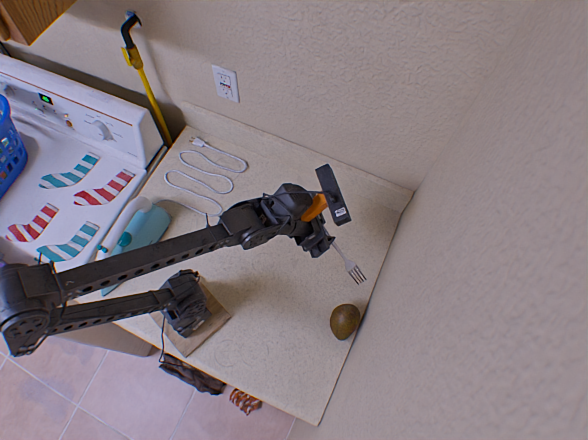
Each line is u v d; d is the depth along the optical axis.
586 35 0.283
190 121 1.190
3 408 1.632
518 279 0.258
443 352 0.340
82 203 1.094
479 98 0.656
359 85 0.798
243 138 1.144
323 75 0.817
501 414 0.203
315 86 0.857
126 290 1.002
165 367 1.743
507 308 0.256
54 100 1.097
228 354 0.947
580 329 0.169
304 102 0.921
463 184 0.533
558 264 0.214
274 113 1.011
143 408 1.684
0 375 1.694
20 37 0.585
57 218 1.076
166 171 1.153
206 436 1.650
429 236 0.619
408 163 0.950
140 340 1.611
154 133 1.115
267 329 0.977
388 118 0.845
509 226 0.312
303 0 0.672
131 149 1.112
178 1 0.795
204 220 1.092
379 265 1.057
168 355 1.743
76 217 1.080
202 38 0.871
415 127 0.832
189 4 0.791
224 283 1.021
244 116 1.082
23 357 1.740
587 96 0.251
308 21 0.709
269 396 0.911
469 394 0.254
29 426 1.610
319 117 0.946
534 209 0.276
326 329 0.982
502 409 0.205
